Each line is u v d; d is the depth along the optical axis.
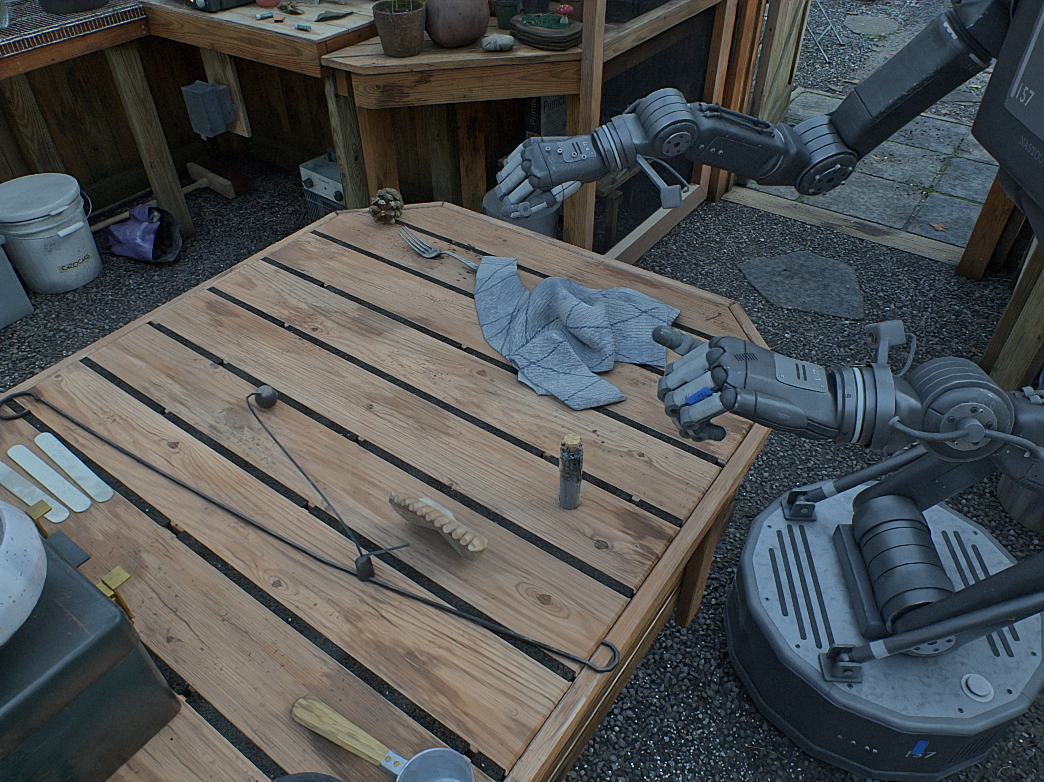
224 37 2.122
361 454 0.792
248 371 0.899
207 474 0.774
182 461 0.788
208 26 2.138
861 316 2.327
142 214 2.582
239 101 2.474
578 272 1.052
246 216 2.883
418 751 0.558
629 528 0.713
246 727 0.574
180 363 0.913
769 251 2.635
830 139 1.036
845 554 1.320
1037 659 1.196
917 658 1.202
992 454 0.549
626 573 0.675
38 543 0.473
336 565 0.681
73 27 2.135
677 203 0.885
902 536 1.245
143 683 0.536
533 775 0.546
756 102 2.776
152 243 2.565
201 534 0.715
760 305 2.382
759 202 2.895
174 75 3.007
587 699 0.593
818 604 1.282
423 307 0.994
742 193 2.954
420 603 0.655
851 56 4.226
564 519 0.722
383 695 0.592
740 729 1.376
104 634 0.488
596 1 1.765
